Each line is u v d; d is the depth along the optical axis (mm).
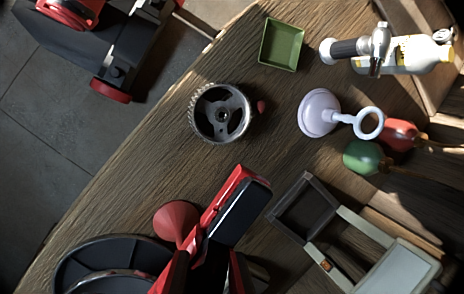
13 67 996
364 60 467
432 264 336
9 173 1112
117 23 949
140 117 1244
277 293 650
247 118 445
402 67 395
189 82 424
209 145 468
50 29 876
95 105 1162
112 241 455
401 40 386
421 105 622
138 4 931
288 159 532
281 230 537
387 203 613
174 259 127
